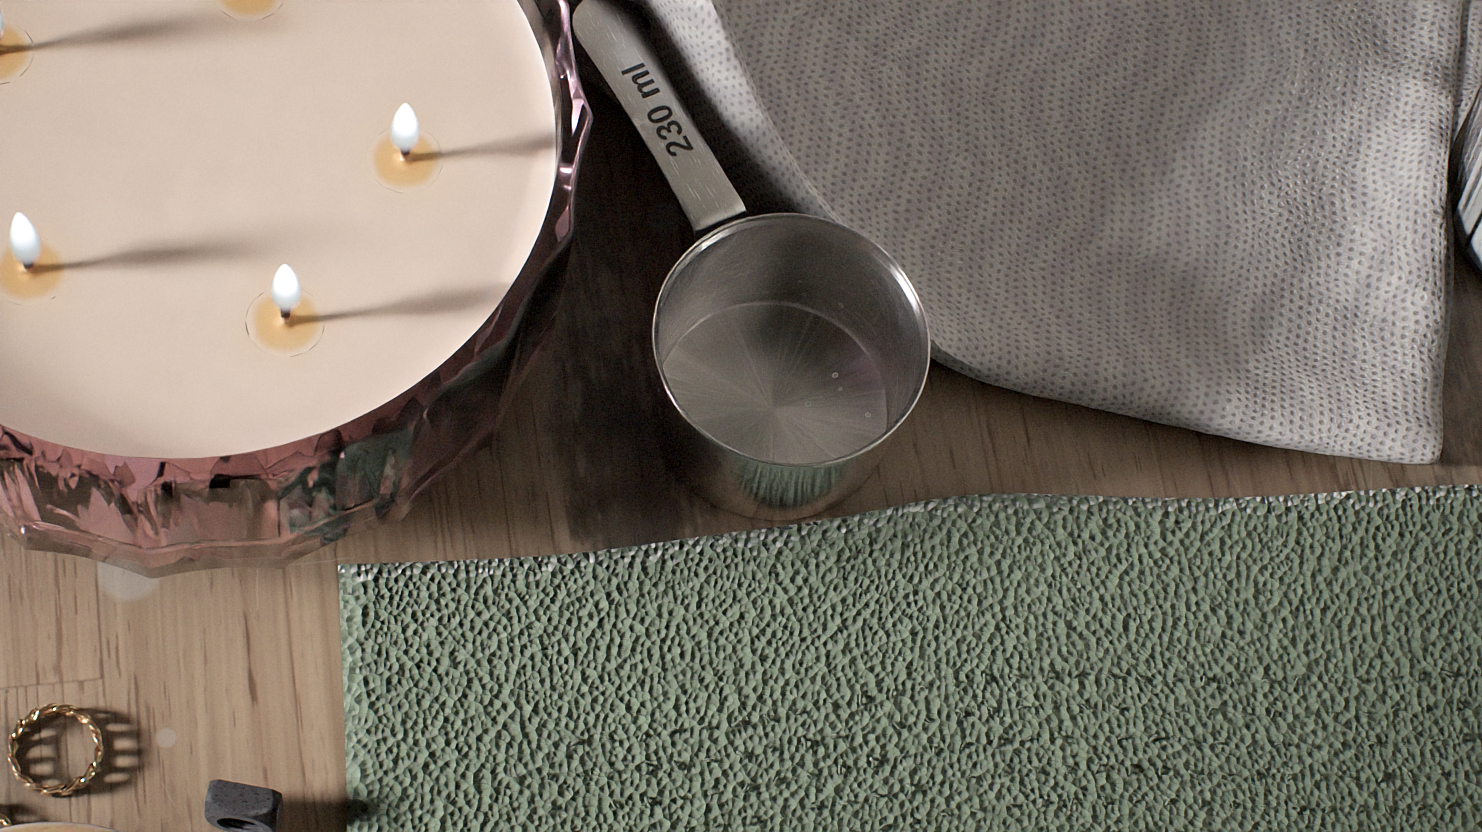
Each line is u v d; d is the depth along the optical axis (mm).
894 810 708
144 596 713
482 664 710
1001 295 761
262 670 709
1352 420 750
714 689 714
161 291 677
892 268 723
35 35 699
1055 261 768
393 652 709
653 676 713
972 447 751
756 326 756
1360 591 741
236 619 714
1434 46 803
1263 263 775
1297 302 771
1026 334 753
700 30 721
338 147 696
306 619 715
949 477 747
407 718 703
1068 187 777
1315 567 742
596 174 770
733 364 751
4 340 668
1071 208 775
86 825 616
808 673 718
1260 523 745
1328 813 719
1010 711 720
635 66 736
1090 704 723
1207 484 754
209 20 705
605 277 759
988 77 788
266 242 684
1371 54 802
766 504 726
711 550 727
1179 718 724
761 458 742
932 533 735
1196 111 790
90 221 682
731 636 719
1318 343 766
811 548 729
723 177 727
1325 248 778
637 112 731
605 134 774
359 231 688
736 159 733
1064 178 778
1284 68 798
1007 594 731
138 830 691
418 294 683
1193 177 782
